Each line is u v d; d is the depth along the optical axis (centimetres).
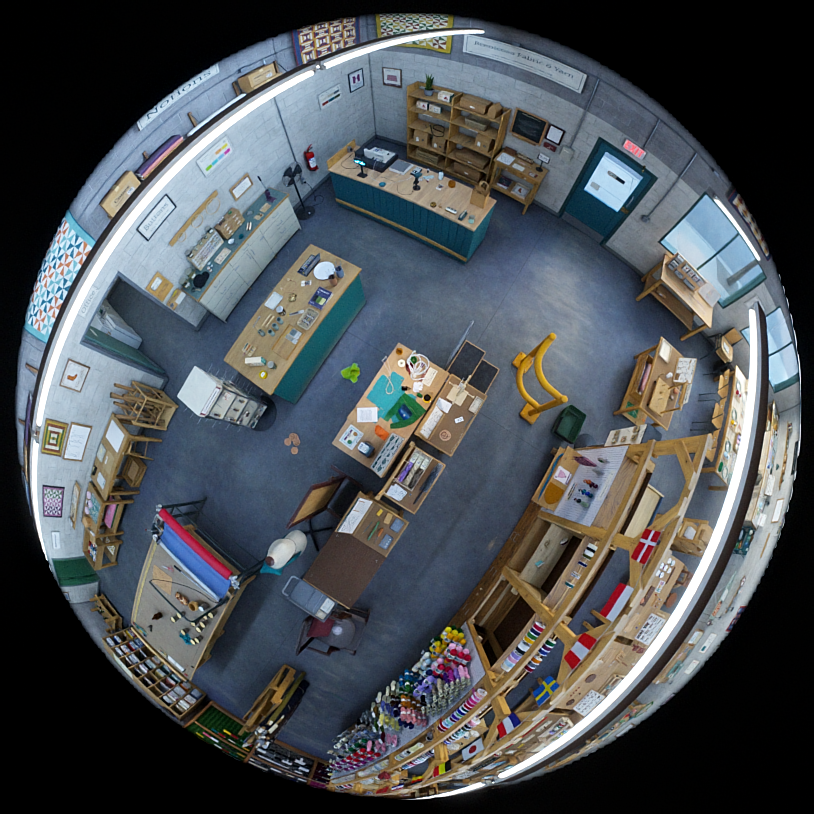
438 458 433.1
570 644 172.8
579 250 486.6
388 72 342.9
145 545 406.0
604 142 295.5
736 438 353.7
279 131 334.6
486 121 377.1
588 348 458.0
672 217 324.8
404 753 200.9
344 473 415.2
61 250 132.5
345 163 408.3
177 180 255.0
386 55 299.1
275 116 304.3
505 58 228.2
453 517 420.9
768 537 244.7
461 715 209.9
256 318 369.3
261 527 417.0
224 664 374.7
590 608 395.0
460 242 429.9
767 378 73.7
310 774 245.8
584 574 217.9
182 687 323.0
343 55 108.9
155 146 180.7
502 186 469.8
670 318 469.8
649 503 271.2
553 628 206.3
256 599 399.1
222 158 290.5
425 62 298.0
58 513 250.7
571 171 387.6
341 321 429.3
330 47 227.6
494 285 472.6
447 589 405.0
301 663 382.3
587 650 151.2
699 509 414.8
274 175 397.1
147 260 293.1
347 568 324.9
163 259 317.8
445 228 418.5
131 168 172.6
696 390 448.8
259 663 379.1
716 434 362.9
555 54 169.3
